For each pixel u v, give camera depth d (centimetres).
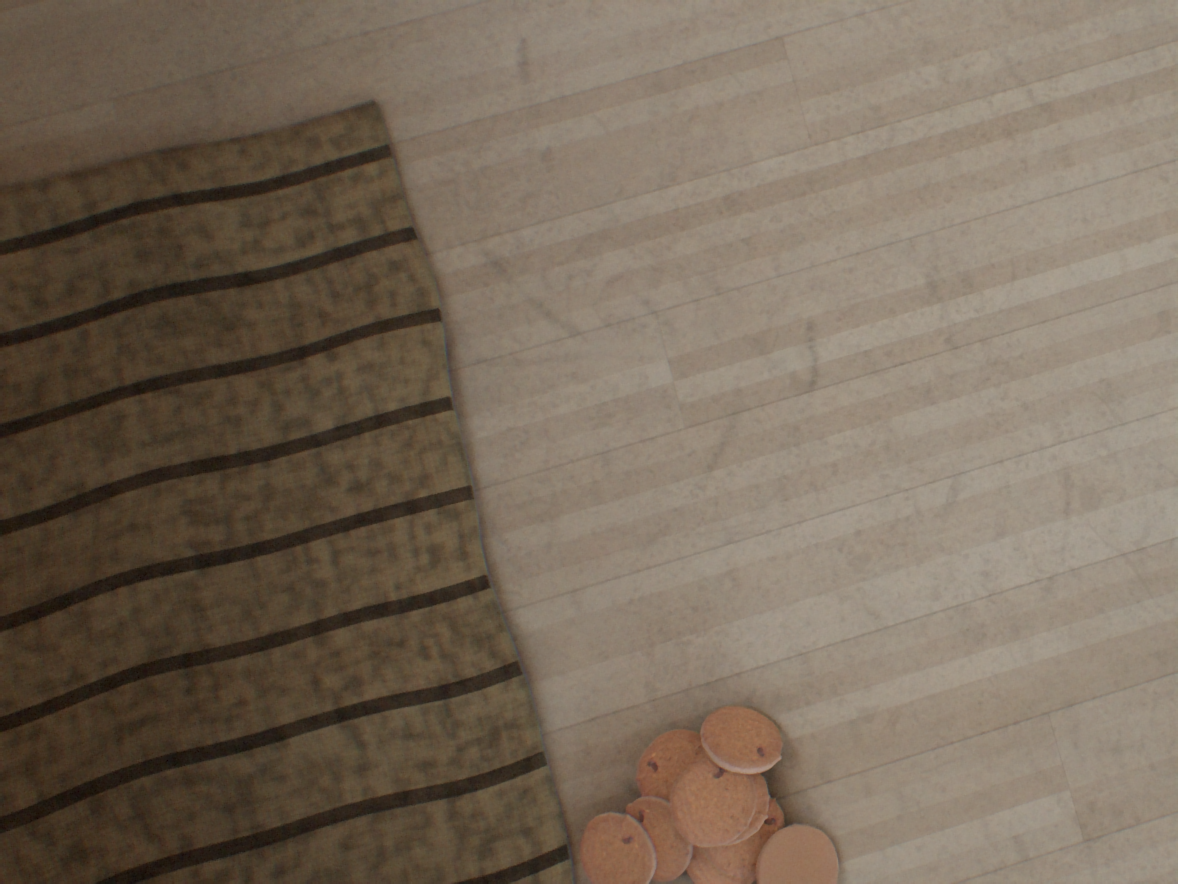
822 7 133.6
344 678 121.5
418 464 125.0
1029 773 121.4
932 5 133.6
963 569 124.5
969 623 123.6
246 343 127.1
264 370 126.2
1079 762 121.6
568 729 122.0
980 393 127.2
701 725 122.1
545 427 126.6
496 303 128.5
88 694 122.0
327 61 132.5
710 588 124.1
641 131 131.4
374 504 124.6
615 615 123.7
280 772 120.6
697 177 130.7
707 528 125.0
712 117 131.7
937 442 126.4
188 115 131.5
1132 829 120.7
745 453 126.2
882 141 131.3
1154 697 122.6
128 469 125.1
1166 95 132.1
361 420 125.8
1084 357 127.8
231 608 123.2
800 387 127.3
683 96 132.0
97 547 124.0
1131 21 133.4
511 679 121.3
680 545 124.8
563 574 124.3
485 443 126.3
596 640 123.4
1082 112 131.8
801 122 131.6
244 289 128.0
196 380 126.4
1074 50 132.9
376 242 128.6
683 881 119.9
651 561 124.5
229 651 122.6
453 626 122.5
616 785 121.2
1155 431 126.6
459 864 119.4
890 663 123.0
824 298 128.7
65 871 119.4
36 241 128.5
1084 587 124.2
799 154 131.1
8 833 119.3
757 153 131.1
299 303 127.8
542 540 124.8
